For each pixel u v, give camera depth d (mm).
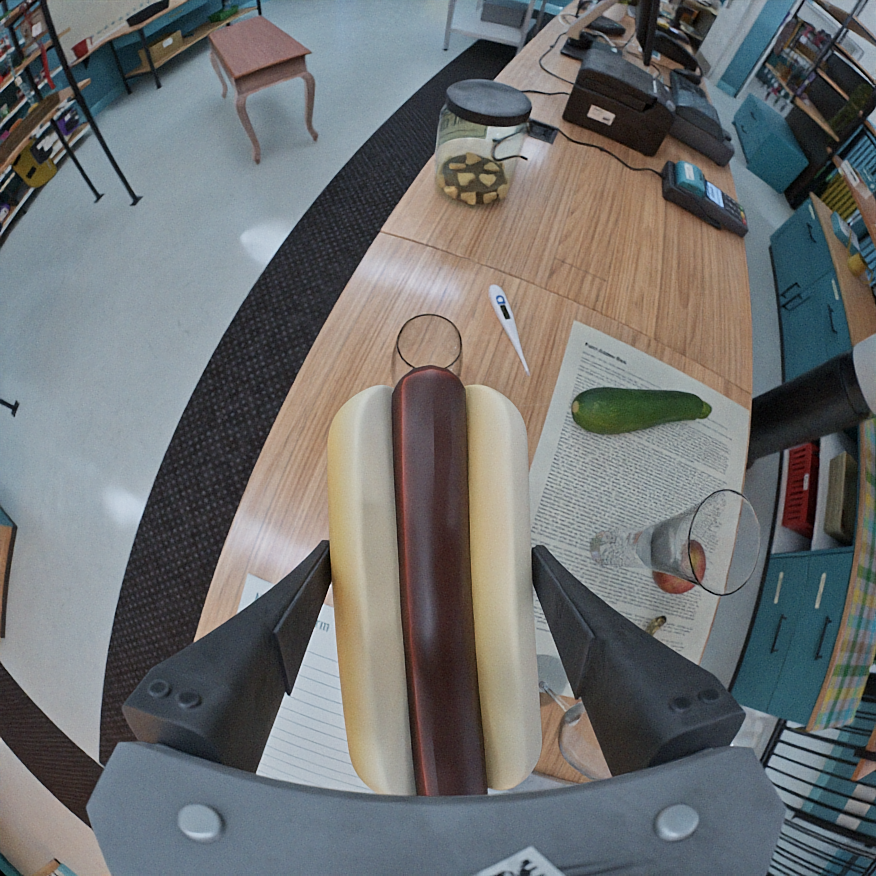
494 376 463
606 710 66
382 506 116
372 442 115
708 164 657
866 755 381
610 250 533
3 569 968
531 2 1569
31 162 886
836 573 945
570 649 89
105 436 1267
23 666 909
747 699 1082
